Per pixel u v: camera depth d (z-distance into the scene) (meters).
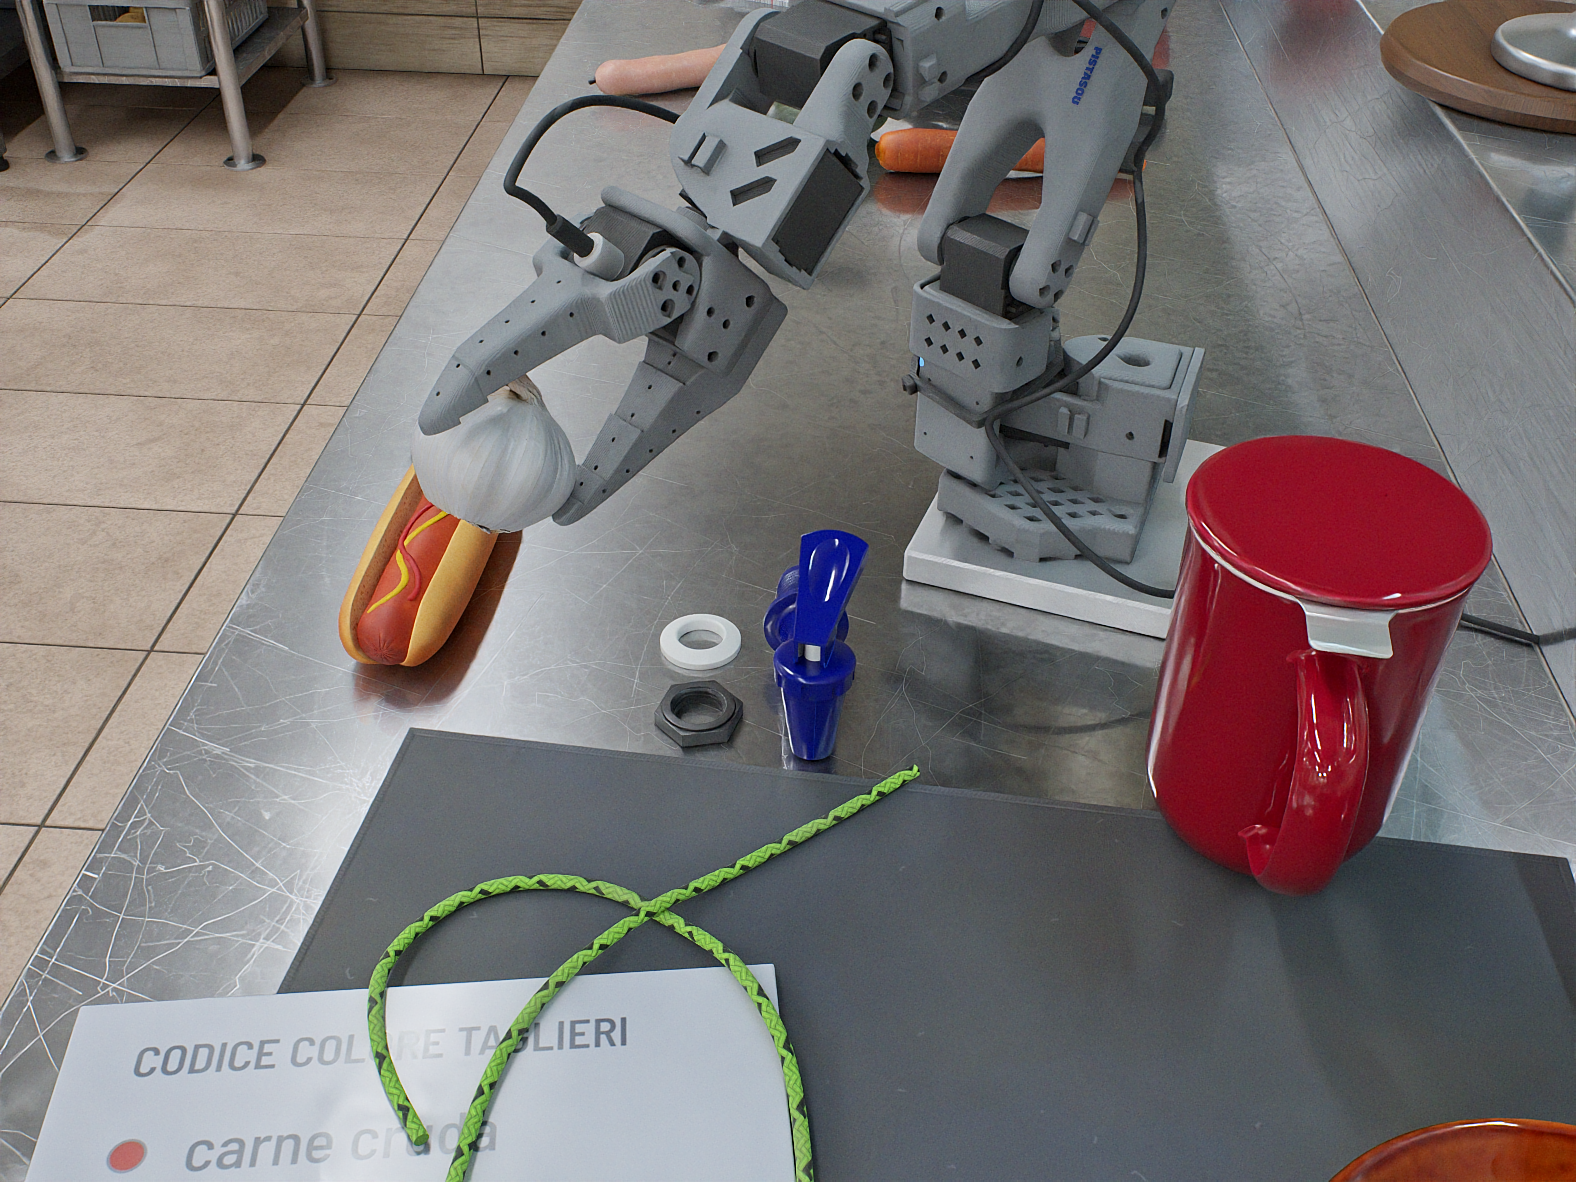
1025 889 0.524
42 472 2.328
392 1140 0.439
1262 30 1.164
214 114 3.493
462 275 0.892
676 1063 0.459
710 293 0.475
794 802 0.555
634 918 0.498
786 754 0.579
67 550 2.172
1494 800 0.564
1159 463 0.679
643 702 0.601
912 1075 0.465
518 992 0.479
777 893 0.521
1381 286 0.856
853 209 0.485
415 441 0.476
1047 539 0.644
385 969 0.481
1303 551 0.454
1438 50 0.807
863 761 0.577
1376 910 0.518
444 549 0.634
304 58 3.725
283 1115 0.445
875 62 0.478
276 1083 0.453
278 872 0.530
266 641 0.628
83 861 1.712
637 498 0.713
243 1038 0.465
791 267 0.477
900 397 0.788
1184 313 0.865
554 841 0.538
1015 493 0.663
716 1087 0.453
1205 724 0.491
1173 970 0.497
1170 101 1.130
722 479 0.726
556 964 0.496
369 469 0.730
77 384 2.535
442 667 0.616
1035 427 0.657
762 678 0.613
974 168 0.605
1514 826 0.554
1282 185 1.010
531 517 0.485
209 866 0.532
